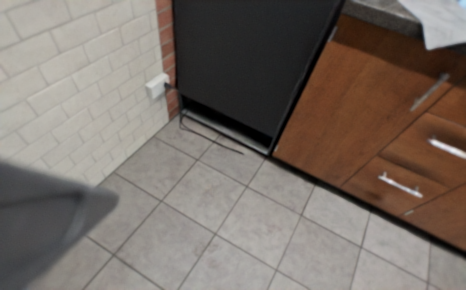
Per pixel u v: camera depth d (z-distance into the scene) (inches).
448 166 34.13
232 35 38.07
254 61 39.45
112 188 47.85
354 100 34.21
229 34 38.21
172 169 51.95
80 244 41.16
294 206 49.85
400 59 27.93
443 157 33.58
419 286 43.04
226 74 44.30
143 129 51.91
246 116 49.50
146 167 51.52
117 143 46.66
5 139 28.14
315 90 36.15
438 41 23.58
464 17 26.06
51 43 27.18
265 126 48.82
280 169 54.97
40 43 26.20
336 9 28.89
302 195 51.60
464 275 44.97
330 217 49.18
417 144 34.13
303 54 34.62
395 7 25.58
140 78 42.95
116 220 44.23
